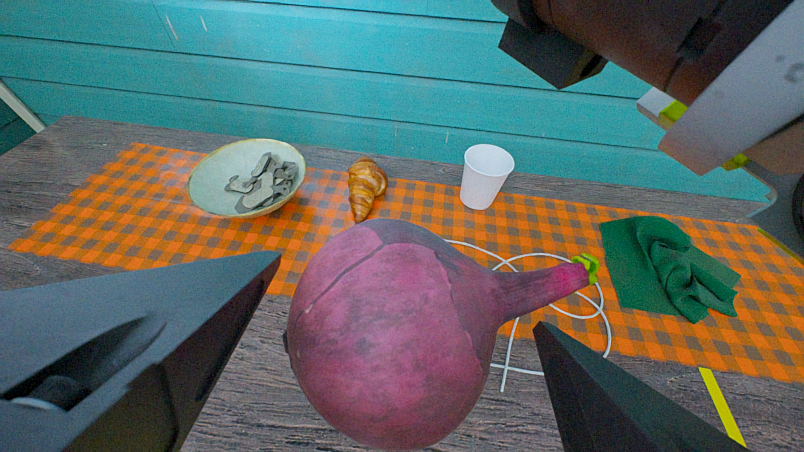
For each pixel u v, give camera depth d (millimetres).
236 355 369
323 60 687
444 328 77
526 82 655
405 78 693
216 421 325
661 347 388
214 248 465
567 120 706
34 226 483
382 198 544
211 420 326
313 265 93
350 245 90
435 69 663
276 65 717
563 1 53
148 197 530
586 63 71
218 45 698
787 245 102
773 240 112
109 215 501
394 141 828
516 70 639
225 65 734
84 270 436
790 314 422
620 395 69
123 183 549
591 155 766
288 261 455
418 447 81
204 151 617
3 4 703
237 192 520
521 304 93
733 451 60
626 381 76
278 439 317
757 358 383
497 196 556
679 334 400
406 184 570
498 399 346
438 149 826
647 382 362
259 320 397
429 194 554
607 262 467
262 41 675
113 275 58
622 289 438
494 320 92
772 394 358
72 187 541
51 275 430
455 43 617
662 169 766
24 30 745
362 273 81
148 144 626
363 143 850
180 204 521
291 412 333
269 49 687
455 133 780
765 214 105
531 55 75
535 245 485
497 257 464
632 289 438
